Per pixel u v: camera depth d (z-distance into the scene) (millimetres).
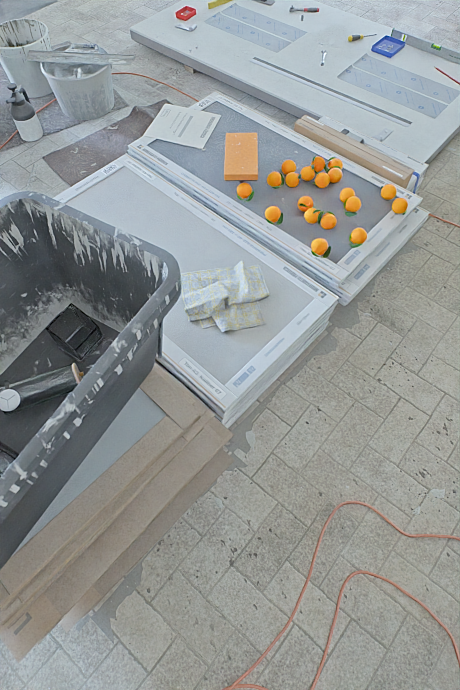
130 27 2856
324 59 2636
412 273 1978
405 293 1922
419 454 1562
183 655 1270
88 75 2488
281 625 1305
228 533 1434
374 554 1400
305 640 1286
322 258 1699
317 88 2477
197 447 1211
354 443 1584
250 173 1811
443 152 2405
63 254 1076
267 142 2069
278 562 1390
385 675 1243
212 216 1818
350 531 1435
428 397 1672
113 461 1039
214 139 2083
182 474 1174
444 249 2049
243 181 1897
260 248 1727
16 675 1248
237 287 1620
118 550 1081
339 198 1874
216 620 1312
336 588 1353
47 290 1158
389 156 2136
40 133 2467
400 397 1673
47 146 2453
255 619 1313
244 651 1273
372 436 1596
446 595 1341
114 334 1178
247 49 2703
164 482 1164
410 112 2359
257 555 1401
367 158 1973
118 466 1029
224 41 2754
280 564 1387
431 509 1468
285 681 1238
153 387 1131
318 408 1653
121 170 1975
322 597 1341
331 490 1501
